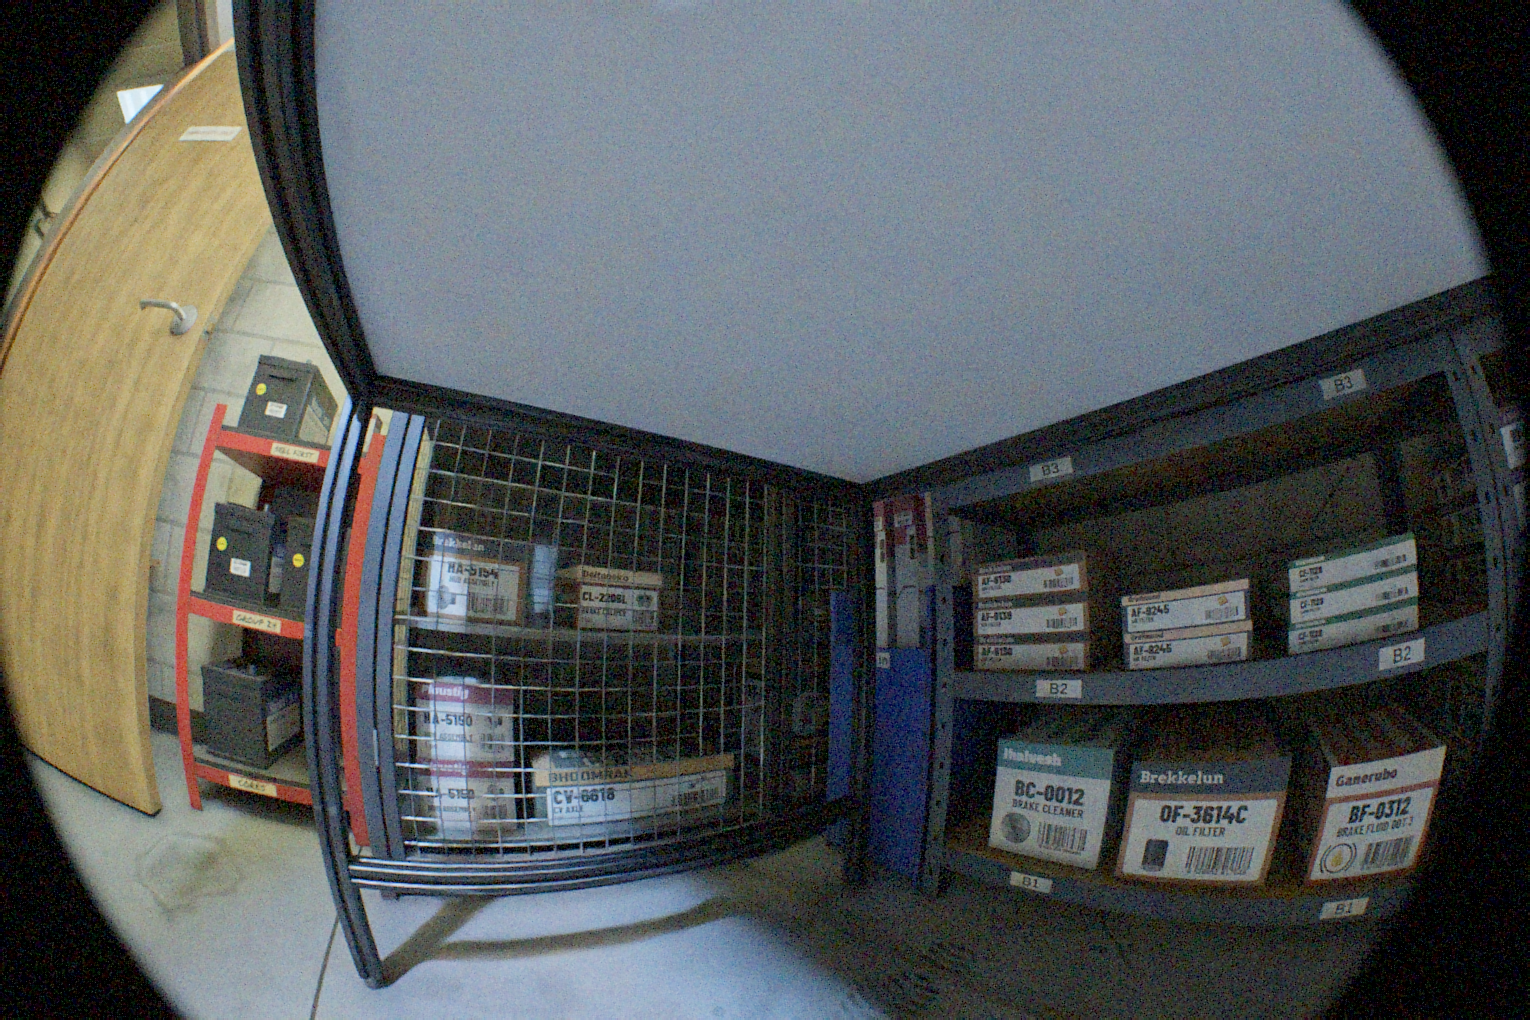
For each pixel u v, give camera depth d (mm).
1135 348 343
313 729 296
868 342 399
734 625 1565
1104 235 225
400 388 433
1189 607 411
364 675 497
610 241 277
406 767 780
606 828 661
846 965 430
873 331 381
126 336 262
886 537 958
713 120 188
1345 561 225
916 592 866
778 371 458
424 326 346
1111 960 279
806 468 768
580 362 436
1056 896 415
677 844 523
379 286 279
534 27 120
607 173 219
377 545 554
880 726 807
